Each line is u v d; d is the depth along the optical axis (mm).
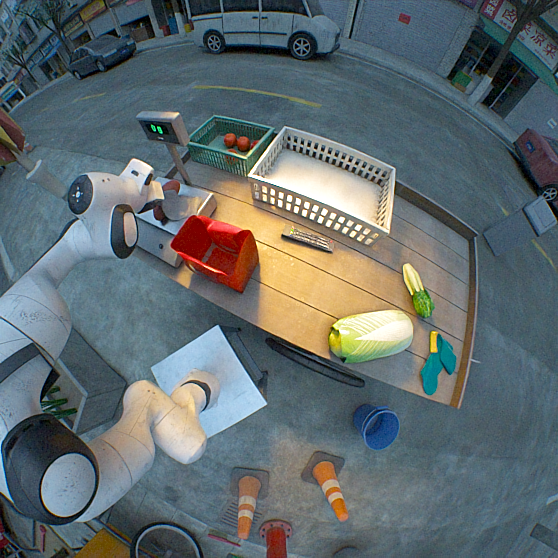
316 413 1112
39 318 132
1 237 1693
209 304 1353
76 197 223
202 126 743
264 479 943
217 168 800
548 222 748
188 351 732
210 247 676
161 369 706
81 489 79
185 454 307
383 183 733
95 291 1385
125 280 1415
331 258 659
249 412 658
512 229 1145
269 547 617
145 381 393
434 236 691
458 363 521
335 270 645
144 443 240
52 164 2135
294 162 791
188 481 936
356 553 601
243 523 578
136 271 1438
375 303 607
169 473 949
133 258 1476
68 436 105
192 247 576
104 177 252
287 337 580
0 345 83
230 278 459
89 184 224
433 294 611
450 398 482
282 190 613
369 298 613
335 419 1092
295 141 782
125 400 335
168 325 1305
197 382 581
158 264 659
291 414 1115
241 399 674
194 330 1296
